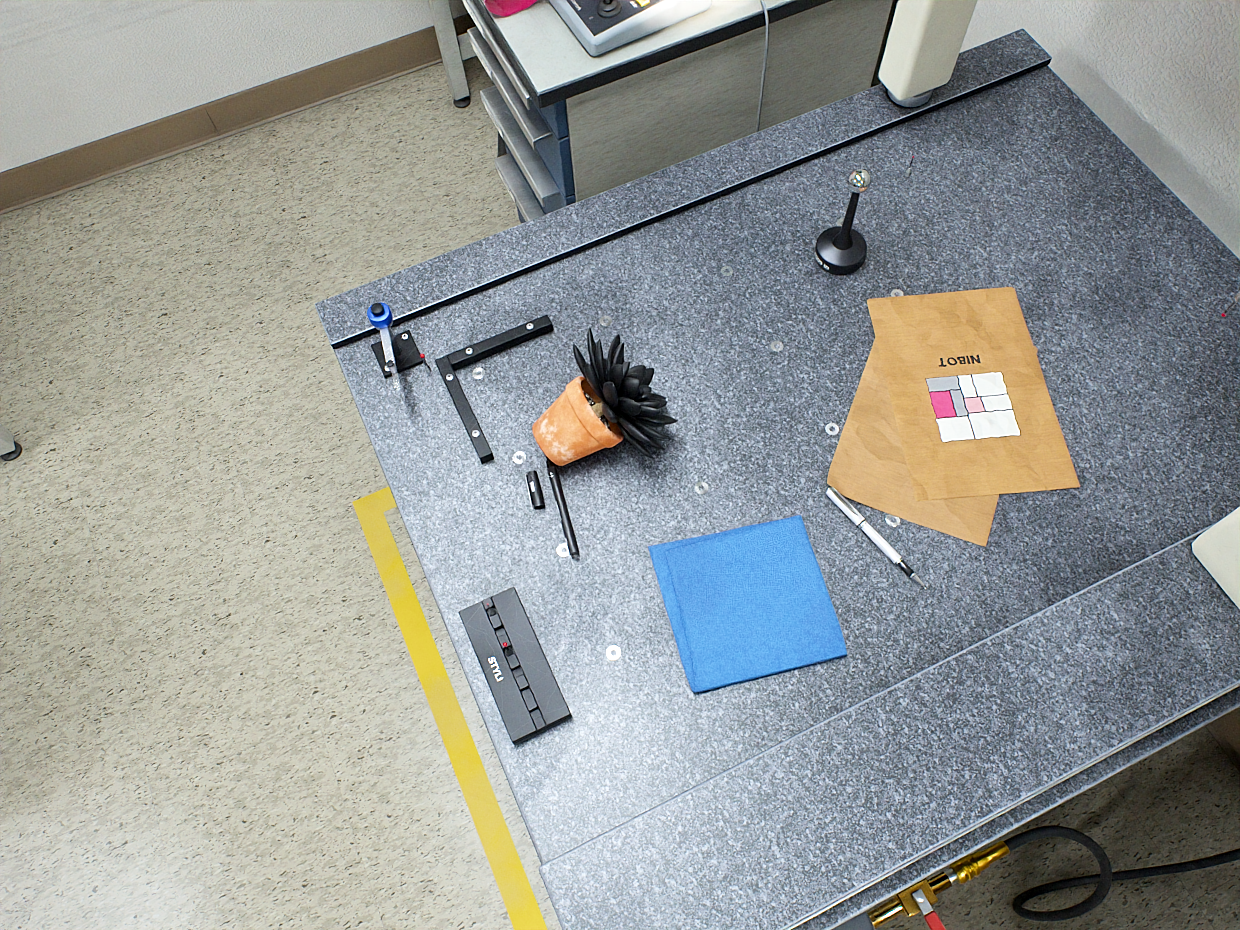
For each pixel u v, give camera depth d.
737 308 1.092
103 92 2.153
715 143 1.652
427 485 1.005
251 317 2.121
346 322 1.088
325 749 1.691
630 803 0.855
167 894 1.595
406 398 1.054
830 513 0.974
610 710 0.892
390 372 1.063
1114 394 1.025
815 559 0.943
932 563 0.946
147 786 1.674
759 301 1.096
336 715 1.718
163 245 2.221
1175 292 1.081
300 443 1.972
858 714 0.834
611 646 0.920
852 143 1.199
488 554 0.967
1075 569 0.939
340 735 1.701
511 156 1.884
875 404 1.028
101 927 1.576
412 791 1.654
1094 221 1.130
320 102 2.406
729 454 1.009
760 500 0.984
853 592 0.936
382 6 2.275
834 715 0.836
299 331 2.099
